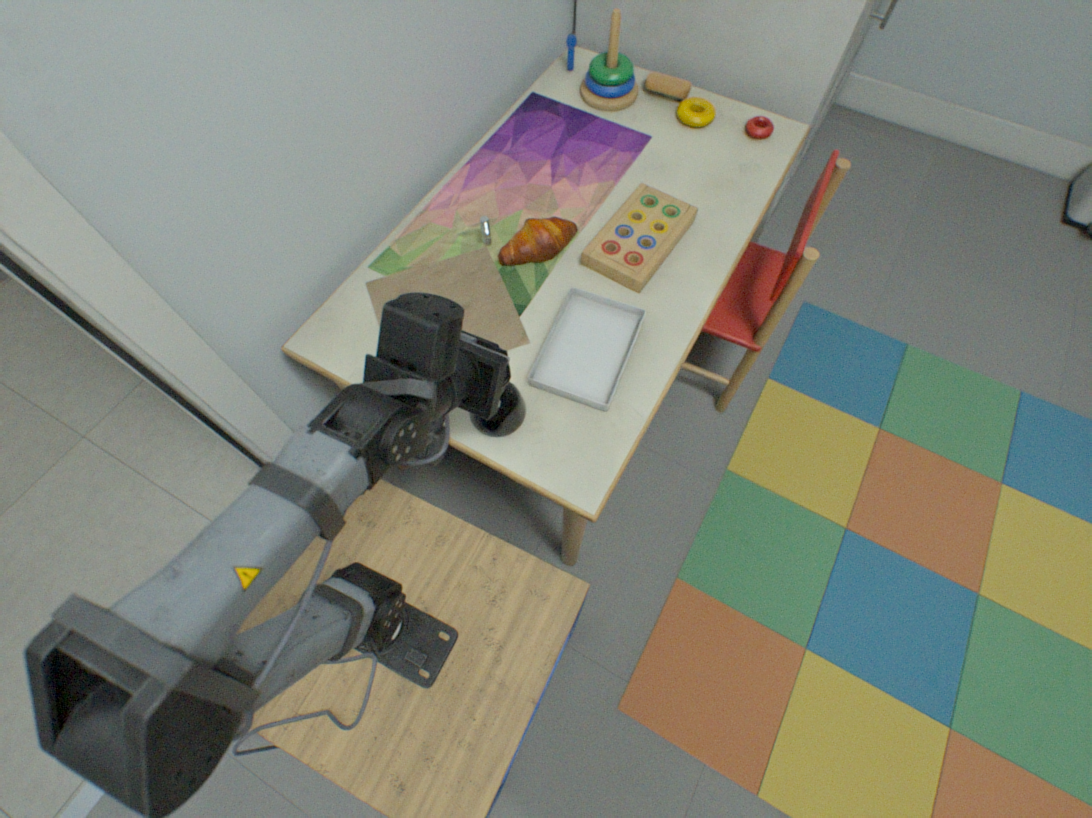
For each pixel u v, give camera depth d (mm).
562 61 1216
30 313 1544
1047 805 1046
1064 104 1693
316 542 754
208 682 321
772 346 1519
